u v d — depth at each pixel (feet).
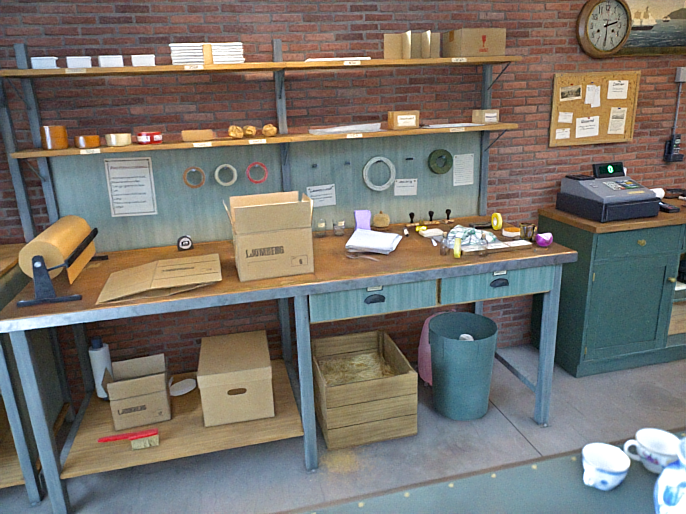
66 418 8.850
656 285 9.333
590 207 8.985
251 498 7.025
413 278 6.840
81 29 7.513
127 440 7.299
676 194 10.792
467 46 7.953
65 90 7.677
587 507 3.294
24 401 7.167
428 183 9.278
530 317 10.787
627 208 8.773
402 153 9.011
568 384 9.399
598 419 8.379
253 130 7.870
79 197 7.993
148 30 7.716
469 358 8.074
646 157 10.371
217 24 7.917
